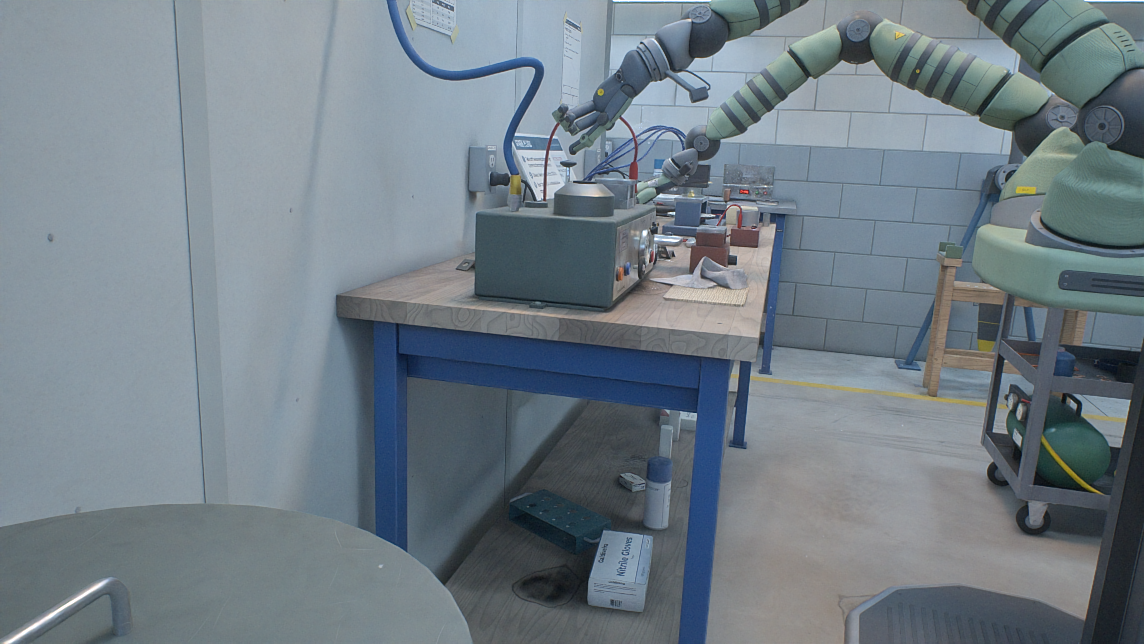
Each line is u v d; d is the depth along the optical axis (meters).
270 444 1.183
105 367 0.873
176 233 0.956
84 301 0.838
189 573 0.541
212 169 1.006
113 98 0.849
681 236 2.451
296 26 1.145
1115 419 3.728
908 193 4.485
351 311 1.318
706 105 4.675
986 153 4.343
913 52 1.495
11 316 0.759
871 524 2.545
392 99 1.441
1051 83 1.053
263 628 0.485
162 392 0.960
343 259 1.332
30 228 0.769
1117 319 4.338
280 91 1.124
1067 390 2.371
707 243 1.704
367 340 1.439
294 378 1.227
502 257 1.304
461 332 1.337
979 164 4.362
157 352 0.945
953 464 3.082
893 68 1.522
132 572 0.539
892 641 1.495
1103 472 2.455
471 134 1.817
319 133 1.228
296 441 1.249
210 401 1.043
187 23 0.939
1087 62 1.003
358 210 1.363
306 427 1.272
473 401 1.999
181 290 0.974
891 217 4.533
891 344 4.672
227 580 0.535
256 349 1.128
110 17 0.835
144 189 0.902
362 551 0.583
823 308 4.732
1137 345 4.338
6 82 0.731
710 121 1.670
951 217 4.452
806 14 4.438
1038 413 2.402
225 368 1.067
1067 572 2.299
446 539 1.911
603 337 1.213
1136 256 1.024
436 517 1.837
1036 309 4.433
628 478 2.219
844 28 1.548
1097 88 0.997
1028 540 2.485
